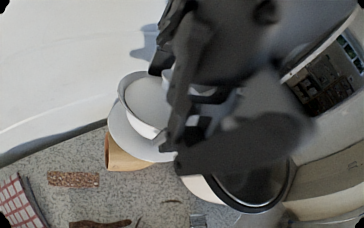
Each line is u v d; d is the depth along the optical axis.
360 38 0.635
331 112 1.351
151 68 0.136
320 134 1.561
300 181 1.536
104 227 0.200
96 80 0.216
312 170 1.526
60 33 0.110
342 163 1.073
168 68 0.141
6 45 0.059
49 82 0.152
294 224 1.250
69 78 0.173
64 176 0.218
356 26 0.598
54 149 0.248
